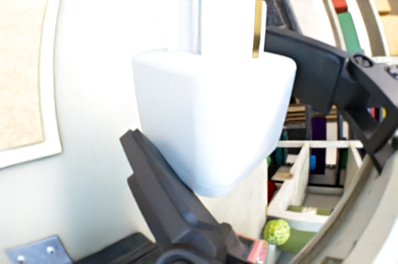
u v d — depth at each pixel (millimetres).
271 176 1459
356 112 53
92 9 119
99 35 128
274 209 463
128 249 120
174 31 57
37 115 85
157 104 55
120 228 137
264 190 401
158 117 58
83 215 113
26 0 63
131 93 155
